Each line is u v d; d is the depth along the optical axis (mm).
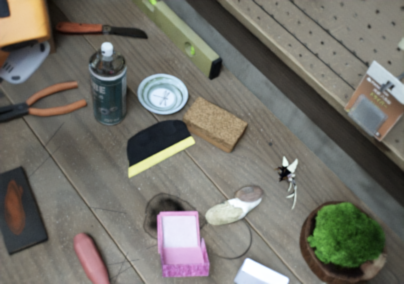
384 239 752
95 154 825
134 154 813
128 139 823
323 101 809
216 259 752
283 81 867
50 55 934
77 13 1009
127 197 789
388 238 818
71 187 784
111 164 819
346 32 653
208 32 981
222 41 958
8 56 542
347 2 627
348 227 751
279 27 754
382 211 831
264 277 681
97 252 709
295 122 901
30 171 789
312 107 839
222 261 752
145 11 1029
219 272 741
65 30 958
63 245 728
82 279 704
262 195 790
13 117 832
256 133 902
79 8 1018
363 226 749
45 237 719
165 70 956
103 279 686
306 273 761
